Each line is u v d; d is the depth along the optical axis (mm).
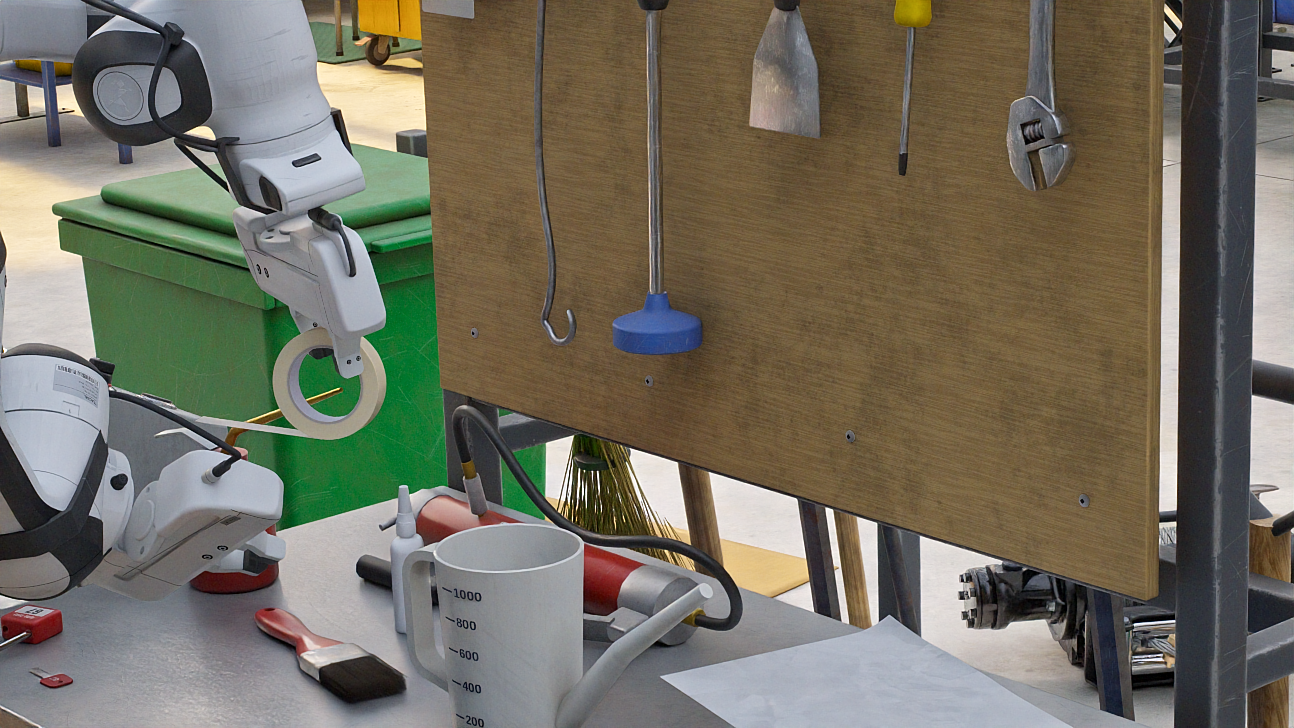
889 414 2358
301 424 2271
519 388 2725
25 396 2088
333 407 3713
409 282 3750
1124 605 4619
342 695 2362
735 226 2453
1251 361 2155
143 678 2418
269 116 2158
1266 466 5625
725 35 2416
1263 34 9189
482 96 2680
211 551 2267
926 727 2257
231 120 2166
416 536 2495
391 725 2301
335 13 10624
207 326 3740
